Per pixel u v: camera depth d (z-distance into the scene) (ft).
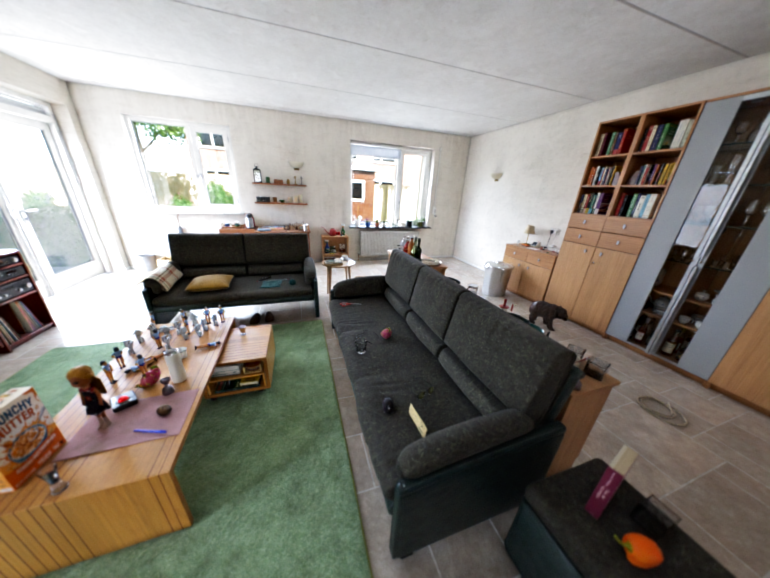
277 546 3.515
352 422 5.502
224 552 3.420
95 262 12.769
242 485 4.212
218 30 6.811
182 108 12.469
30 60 9.124
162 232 14.083
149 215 13.622
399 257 7.748
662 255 7.710
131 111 11.954
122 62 8.951
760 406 6.199
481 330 4.243
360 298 8.602
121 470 3.217
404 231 18.259
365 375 5.035
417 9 5.664
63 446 3.465
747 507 4.283
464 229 19.076
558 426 3.547
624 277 8.650
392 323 7.054
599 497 2.735
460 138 17.377
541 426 3.541
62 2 5.989
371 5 5.614
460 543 3.668
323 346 8.048
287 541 3.573
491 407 3.941
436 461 2.892
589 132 10.559
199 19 6.388
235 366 5.714
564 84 8.925
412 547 3.395
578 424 4.190
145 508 3.307
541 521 2.980
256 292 8.709
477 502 3.487
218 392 5.702
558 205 12.062
